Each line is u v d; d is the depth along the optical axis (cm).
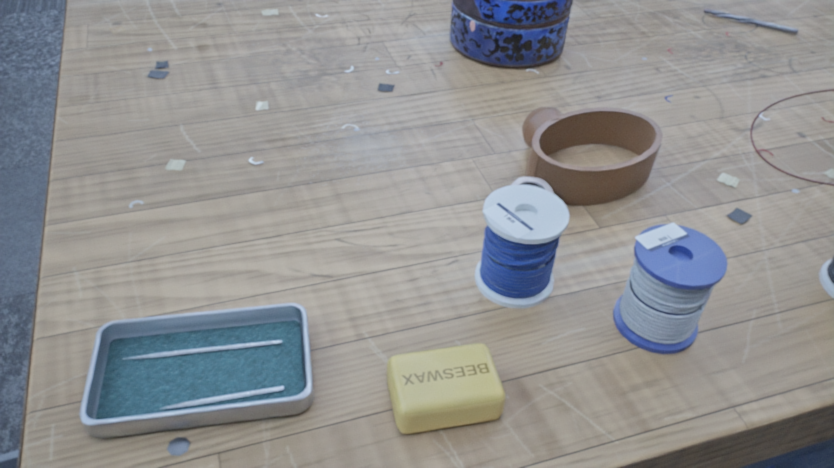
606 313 38.2
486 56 57.8
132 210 42.9
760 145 51.2
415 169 47.2
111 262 39.5
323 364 34.8
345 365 34.9
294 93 53.9
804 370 35.8
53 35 245.3
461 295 38.7
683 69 59.4
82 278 38.5
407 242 41.8
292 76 55.8
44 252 39.9
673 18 66.9
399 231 42.5
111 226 41.8
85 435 31.4
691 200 46.0
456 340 36.3
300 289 38.6
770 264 41.7
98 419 31.5
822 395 34.7
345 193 45.0
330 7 65.6
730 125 53.0
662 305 34.7
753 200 46.2
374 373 34.6
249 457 30.9
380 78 56.1
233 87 54.2
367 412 32.9
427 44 60.8
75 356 34.6
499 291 38.1
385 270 39.9
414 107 53.1
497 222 35.7
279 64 57.1
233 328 35.7
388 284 39.1
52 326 35.9
